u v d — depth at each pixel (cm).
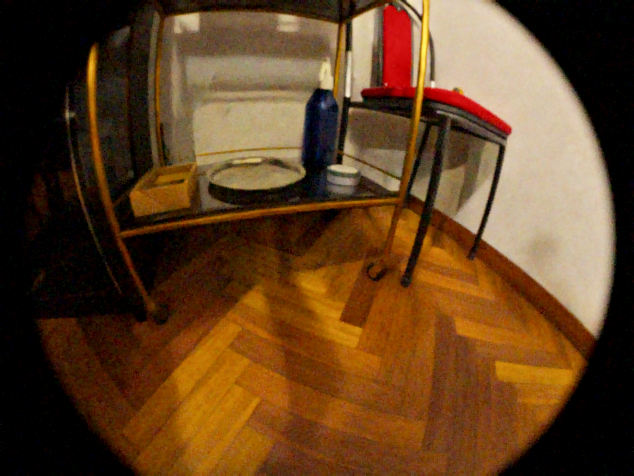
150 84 42.4
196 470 16.5
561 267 38.9
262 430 24.7
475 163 64.9
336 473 19.5
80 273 25.8
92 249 25.6
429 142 83.0
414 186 97.4
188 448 19.2
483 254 66.7
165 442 18.7
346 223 83.4
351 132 77.7
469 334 41.5
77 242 23.4
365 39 57.9
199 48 42.8
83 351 25.4
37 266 19.2
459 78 58.7
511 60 36.7
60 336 24.8
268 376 33.2
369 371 35.3
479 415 24.7
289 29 48.9
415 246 49.8
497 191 58.9
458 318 46.0
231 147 64.8
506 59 38.1
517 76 37.7
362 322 45.3
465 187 71.5
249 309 45.8
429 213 45.2
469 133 59.5
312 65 58.8
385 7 47.4
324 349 39.2
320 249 67.6
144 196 27.3
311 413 28.1
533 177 45.0
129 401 22.0
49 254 20.5
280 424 26.0
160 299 43.6
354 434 25.1
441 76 65.7
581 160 27.8
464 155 68.6
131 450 14.8
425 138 80.7
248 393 29.9
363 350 39.3
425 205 45.1
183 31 37.2
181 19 34.3
